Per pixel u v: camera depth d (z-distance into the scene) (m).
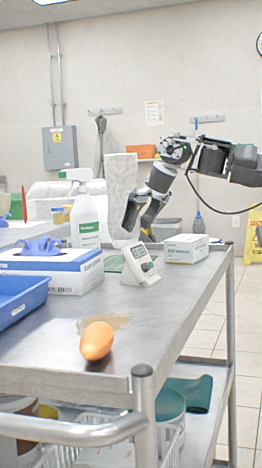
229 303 1.262
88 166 5.536
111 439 0.452
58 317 0.773
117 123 5.341
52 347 0.648
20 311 0.765
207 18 4.861
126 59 5.189
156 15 5.013
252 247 4.742
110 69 5.263
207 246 1.194
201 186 5.167
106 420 0.899
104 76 5.297
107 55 5.247
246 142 4.945
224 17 4.809
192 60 4.976
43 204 3.185
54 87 5.503
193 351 2.696
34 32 5.466
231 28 4.806
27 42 5.514
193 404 1.084
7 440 0.832
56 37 5.337
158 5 4.927
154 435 0.520
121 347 0.637
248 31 4.761
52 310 0.812
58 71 5.455
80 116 5.464
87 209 1.192
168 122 5.162
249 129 4.914
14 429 0.463
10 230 1.551
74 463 0.874
